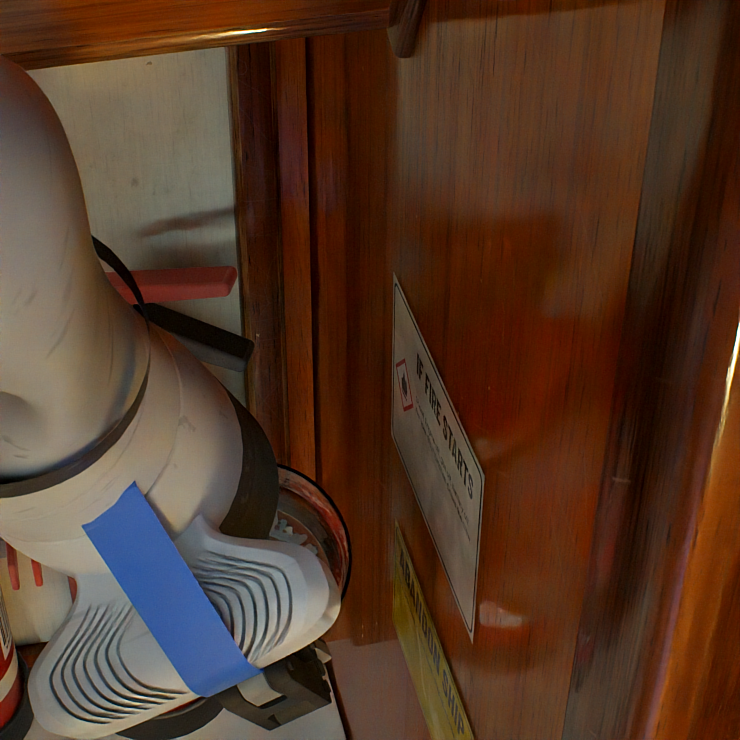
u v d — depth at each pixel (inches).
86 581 16.60
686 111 11.17
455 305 20.07
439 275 20.68
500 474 19.11
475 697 22.32
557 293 15.81
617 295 14.08
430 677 25.23
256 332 30.85
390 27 20.35
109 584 16.55
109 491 14.82
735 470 12.31
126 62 28.28
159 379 15.11
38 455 13.34
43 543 15.59
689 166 11.27
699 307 11.49
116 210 30.27
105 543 15.26
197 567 16.45
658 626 13.55
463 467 20.82
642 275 12.54
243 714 19.54
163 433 15.26
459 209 19.14
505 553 19.43
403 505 25.49
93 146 29.23
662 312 12.24
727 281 11.09
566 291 15.51
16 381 11.39
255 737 36.10
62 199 11.03
